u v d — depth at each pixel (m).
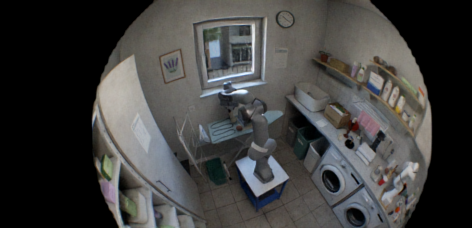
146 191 0.547
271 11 1.032
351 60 1.284
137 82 0.591
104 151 0.272
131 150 0.467
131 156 0.453
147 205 0.484
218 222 1.458
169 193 0.801
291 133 2.274
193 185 1.572
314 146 1.960
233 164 2.153
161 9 0.469
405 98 0.707
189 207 1.088
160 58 0.900
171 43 0.867
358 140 1.373
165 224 0.665
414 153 0.649
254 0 0.870
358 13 0.713
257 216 1.568
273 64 1.562
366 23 0.725
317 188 1.862
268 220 1.529
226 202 1.686
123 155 0.387
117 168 0.302
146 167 0.597
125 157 0.403
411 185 0.621
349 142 1.296
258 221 1.515
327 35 1.430
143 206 0.437
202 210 1.469
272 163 1.384
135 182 0.524
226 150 2.267
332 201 1.551
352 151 1.250
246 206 1.666
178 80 1.183
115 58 0.382
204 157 2.146
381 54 0.809
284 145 2.479
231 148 2.287
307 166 2.072
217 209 1.595
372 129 1.043
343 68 1.300
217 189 1.818
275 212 1.613
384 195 0.782
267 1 0.916
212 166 2.005
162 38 0.767
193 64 1.154
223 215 1.542
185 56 1.049
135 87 0.566
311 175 1.973
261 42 1.397
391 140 1.027
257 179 1.248
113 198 0.172
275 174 1.292
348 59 1.321
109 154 0.311
